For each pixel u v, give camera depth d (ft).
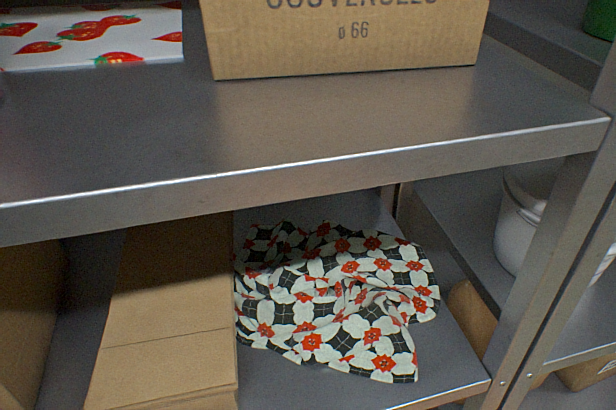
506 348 1.687
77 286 2.190
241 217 2.644
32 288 1.831
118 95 1.107
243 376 1.817
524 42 1.660
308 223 2.609
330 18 1.133
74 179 0.809
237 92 1.134
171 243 2.151
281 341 1.940
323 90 1.153
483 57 1.378
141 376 1.580
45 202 0.766
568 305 1.584
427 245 3.540
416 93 1.147
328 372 1.838
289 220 2.506
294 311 1.886
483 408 1.975
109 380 1.566
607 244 1.397
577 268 1.443
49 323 1.937
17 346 1.638
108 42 1.408
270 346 1.910
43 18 1.612
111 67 1.258
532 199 1.935
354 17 1.143
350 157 0.898
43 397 1.731
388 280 2.246
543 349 1.762
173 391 1.536
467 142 0.964
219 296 1.890
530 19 1.742
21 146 0.900
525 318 1.550
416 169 0.969
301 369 1.847
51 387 1.765
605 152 1.112
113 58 1.294
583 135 1.059
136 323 1.772
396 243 2.435
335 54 1.199
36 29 1.504
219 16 1.082
